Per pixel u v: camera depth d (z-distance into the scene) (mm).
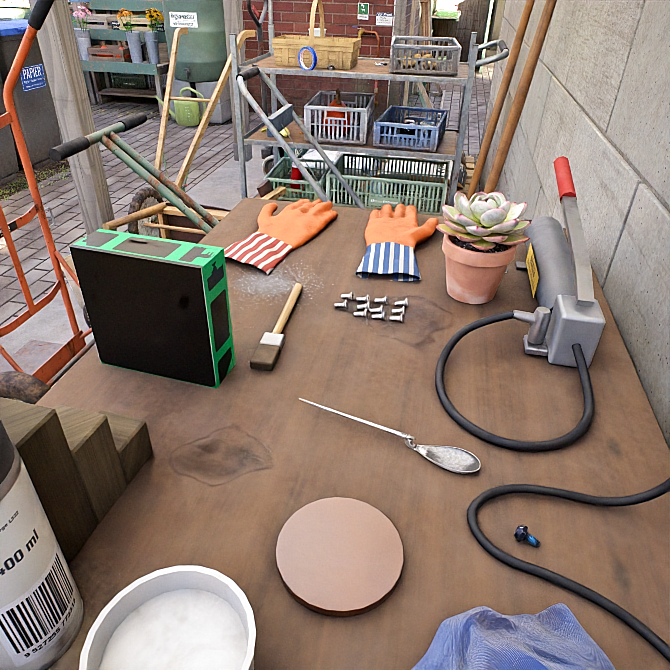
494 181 1732
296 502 432
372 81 5254
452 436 498
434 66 2418
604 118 981
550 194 1364
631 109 842
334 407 528
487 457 477
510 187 2164
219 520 417
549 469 467
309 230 854
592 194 983
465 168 3701
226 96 5214
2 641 296
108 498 416
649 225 705
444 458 474
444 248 681
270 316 665
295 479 452
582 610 363
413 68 2470
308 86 5402
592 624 355
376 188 2730
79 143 1337
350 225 909
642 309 690
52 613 314
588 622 357
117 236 522
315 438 492
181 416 513
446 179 2657
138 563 385
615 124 912
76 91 2186
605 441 496
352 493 441
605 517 426
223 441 487
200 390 545
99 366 575
